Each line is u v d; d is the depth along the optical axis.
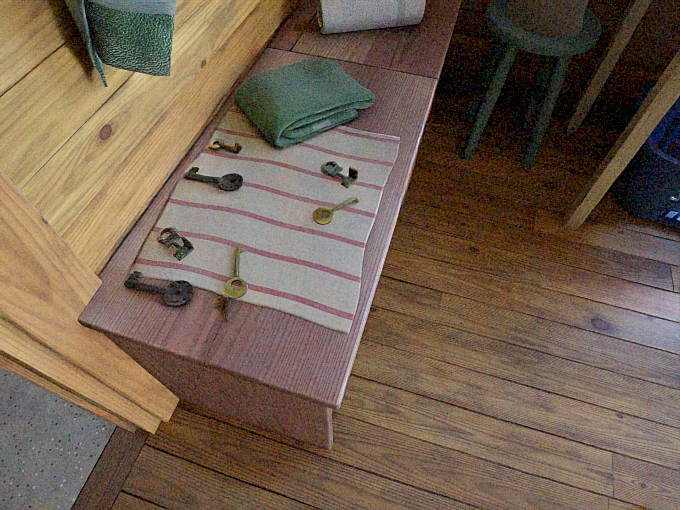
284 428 0.854
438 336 1.071
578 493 0.875
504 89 1.532
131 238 0.665
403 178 0.744
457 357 1.041
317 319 0.591
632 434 0.941
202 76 0.764
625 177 1.250
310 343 0.573
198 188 0.724
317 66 0.840
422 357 1.040
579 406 0.976
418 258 1.201
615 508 0.859
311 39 0.990
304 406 0.631
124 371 0.731
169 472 0.890
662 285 1.161
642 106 0.934
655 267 1.194
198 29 0.715
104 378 0.681
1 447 0.909
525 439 0.936
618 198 1.309
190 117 0.762
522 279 1.167
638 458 0.914
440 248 1.221
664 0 1.160
